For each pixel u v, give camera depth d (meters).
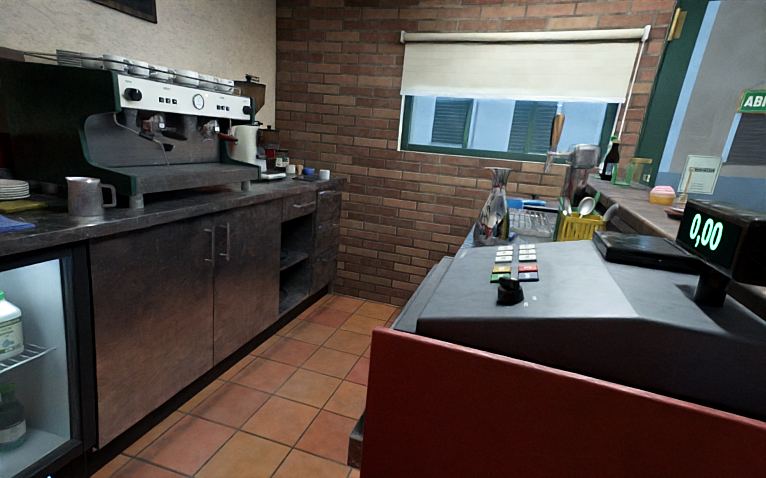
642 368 0.433
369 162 2.959
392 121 2.850
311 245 2.751
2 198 1.407
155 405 1.651
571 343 0.449
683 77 2.334
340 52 2.876
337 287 3.241
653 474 0.375
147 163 1.746
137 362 1.533
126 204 1.553
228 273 1.933
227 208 1.808
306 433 1.767
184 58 2.271
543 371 0.387
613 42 2.374
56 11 1.694
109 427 1.476
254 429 1.769
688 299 0.490
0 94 1.564
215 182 1.811
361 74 2.859
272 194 2.122
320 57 2.925
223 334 1.972
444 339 0.496
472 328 0.481
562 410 0.388
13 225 1.165
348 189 3.051
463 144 2.796
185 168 1.801
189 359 1.783
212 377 2.048
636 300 0.471
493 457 0.419
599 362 0.445
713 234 0.452
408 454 0.450
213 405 1.896
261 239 2.144
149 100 1.514
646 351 0.429
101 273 1.344
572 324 0.445
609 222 2.019
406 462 0.453
